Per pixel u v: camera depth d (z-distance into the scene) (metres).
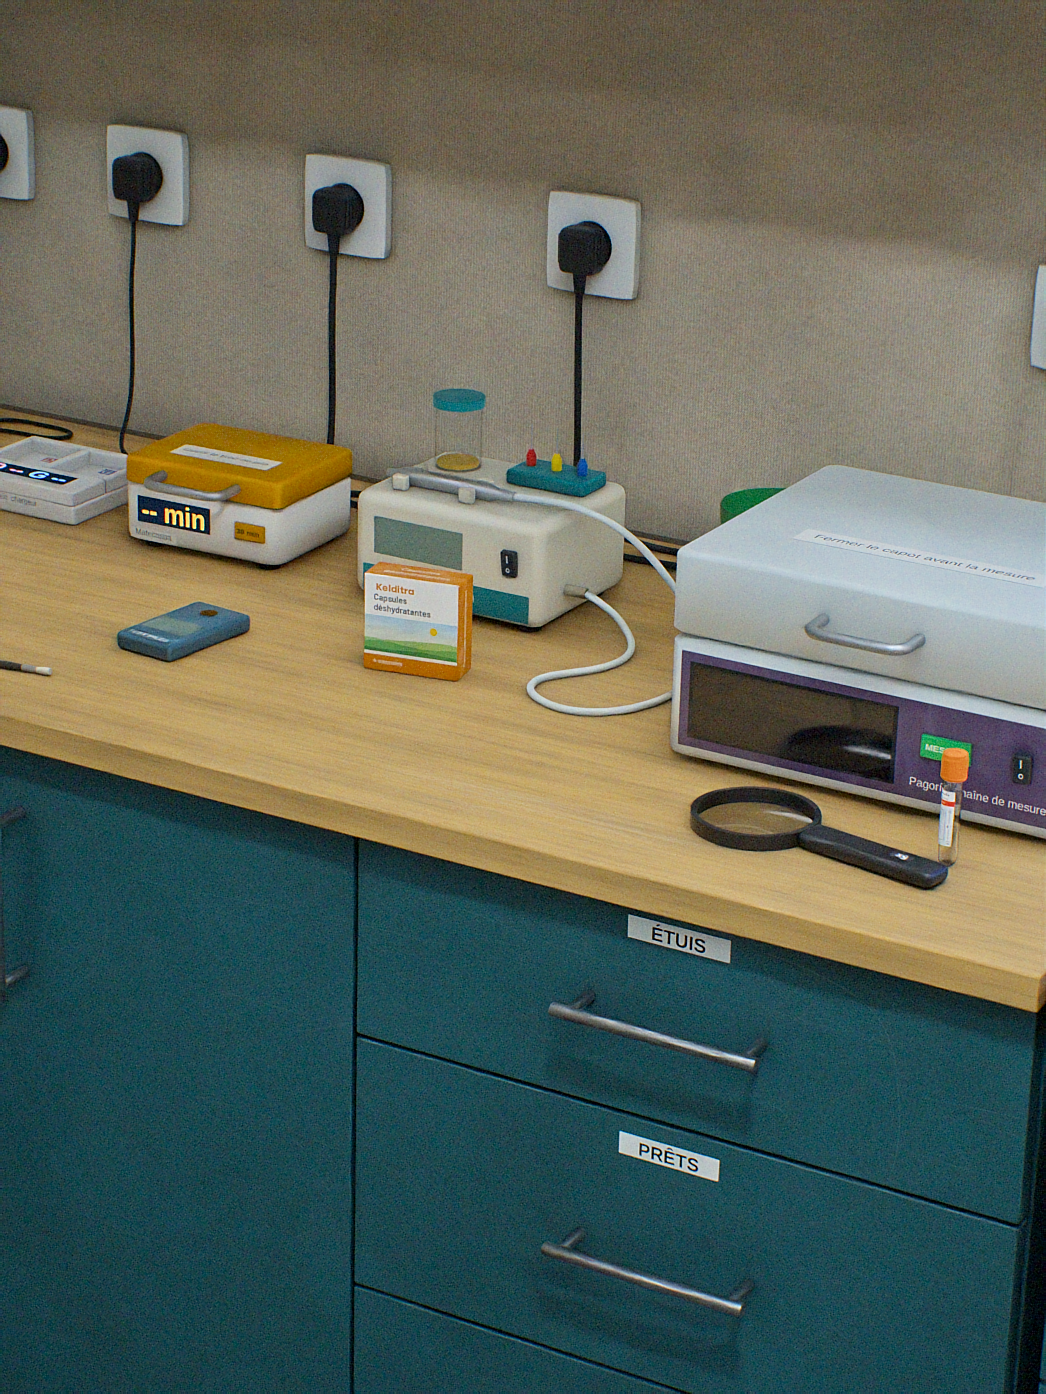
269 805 2.320
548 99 2.771
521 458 2.889
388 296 2.908
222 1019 2.428
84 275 3.067
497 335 2.864
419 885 2.301
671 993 2.223
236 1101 2.445
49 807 2.451
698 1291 2.243
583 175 2.776
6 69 3.041
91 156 3.023
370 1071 2.373
